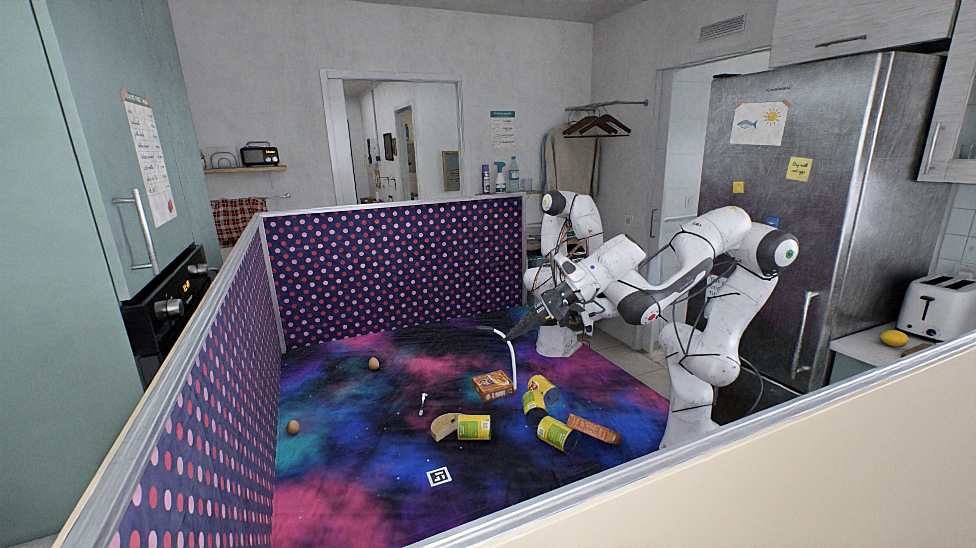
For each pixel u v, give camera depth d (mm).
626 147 3261
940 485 597
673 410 1248
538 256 3320
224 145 2642
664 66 2816
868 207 1454
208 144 2609
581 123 3117
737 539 410
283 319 2017
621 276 997
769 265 1065
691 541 378
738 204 1763
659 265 3212
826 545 495
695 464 351
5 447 795
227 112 2606
